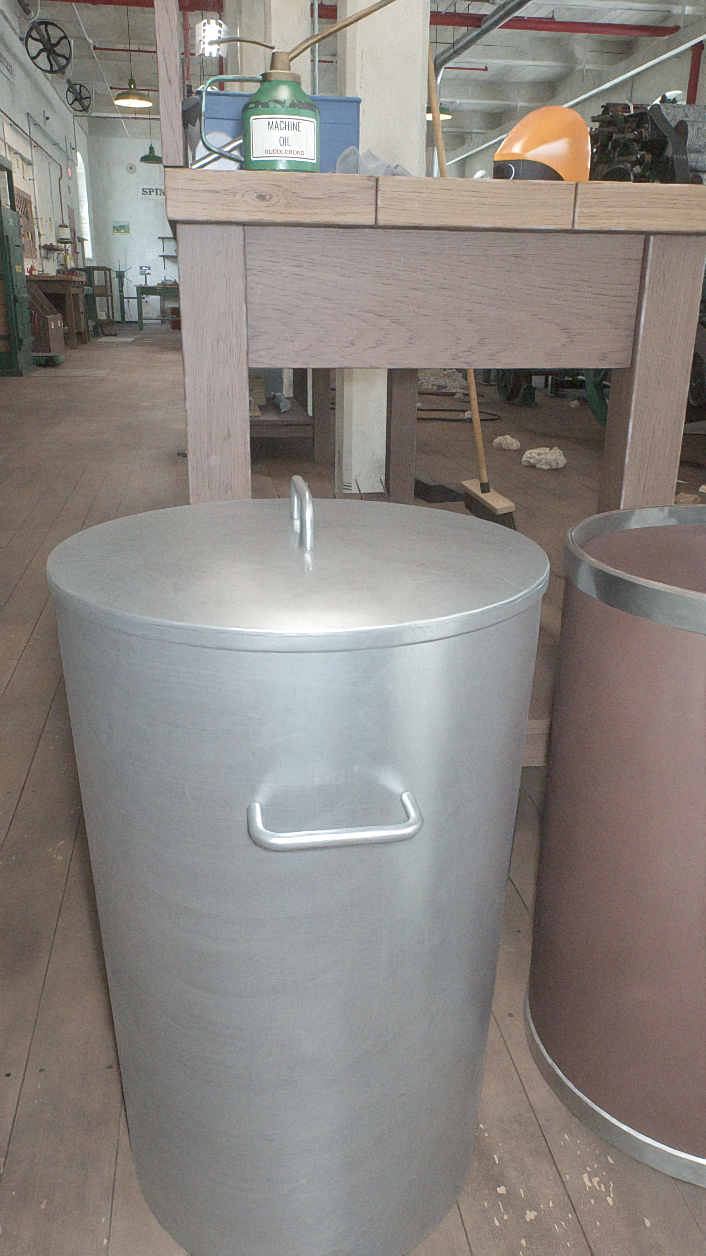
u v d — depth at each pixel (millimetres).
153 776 627
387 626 571
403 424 2717
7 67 11686
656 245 1140
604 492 1293
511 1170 883
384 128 2804
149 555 674
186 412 1118
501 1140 914
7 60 11710
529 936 1202
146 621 581
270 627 563
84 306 13440
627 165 6085
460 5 12050
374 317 1130
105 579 637
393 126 2806
